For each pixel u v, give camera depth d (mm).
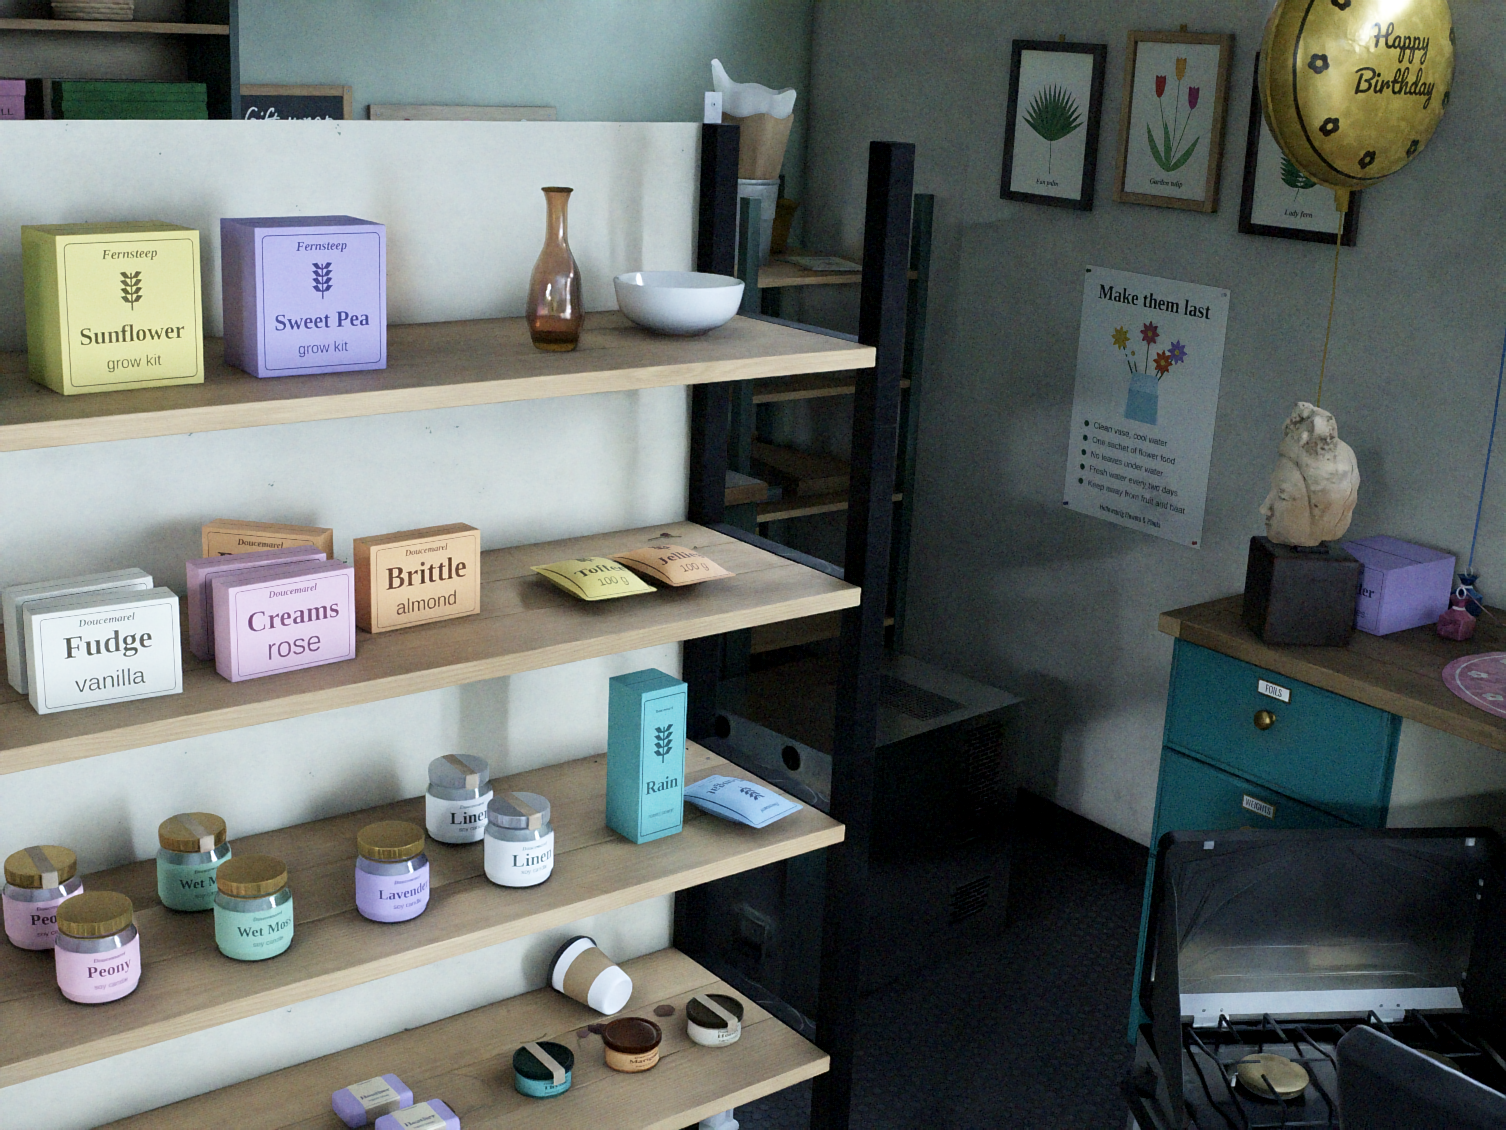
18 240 1877
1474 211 3264
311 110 3864
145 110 3436
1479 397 3308
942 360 4431
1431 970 2766
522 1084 2294
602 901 2109
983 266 4276
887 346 2166
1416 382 3408
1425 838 2658
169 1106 2233
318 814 2273
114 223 1760
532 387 1878
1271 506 3060
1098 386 4041
